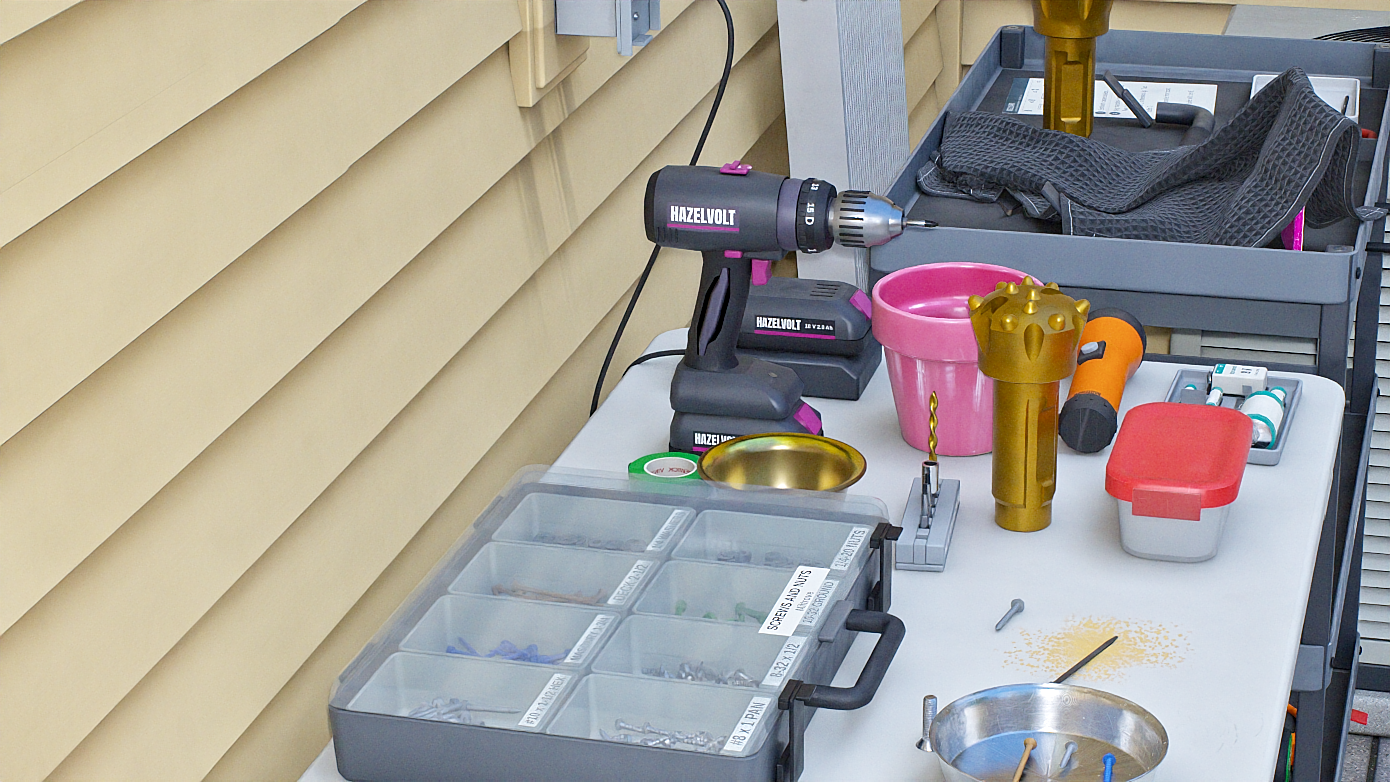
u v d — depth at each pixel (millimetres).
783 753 1979
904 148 3430
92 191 1738
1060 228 2872
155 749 1867
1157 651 2170
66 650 1743
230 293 1938
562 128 2600
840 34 3129
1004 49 3398
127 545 1820
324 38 2064
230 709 1966
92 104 1711
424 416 2307
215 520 1931
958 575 2295
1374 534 3575
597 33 2459
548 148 2564
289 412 2046
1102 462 2496
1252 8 4001
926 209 2932
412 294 2262
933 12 4221
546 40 2451
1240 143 2824
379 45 2152
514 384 2490
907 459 2507
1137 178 2962
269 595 2033
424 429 2305
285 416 2040
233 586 1984
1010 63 3402
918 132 4154
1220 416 2410
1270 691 2110
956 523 2385
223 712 1957
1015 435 2336
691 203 2425
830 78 3137
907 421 2518
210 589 1917
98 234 1741
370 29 2139
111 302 1749
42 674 1716
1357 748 3620
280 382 2037
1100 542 2347
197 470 1913
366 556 2186
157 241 1808
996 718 2027
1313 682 2804
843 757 2029
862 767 2016
